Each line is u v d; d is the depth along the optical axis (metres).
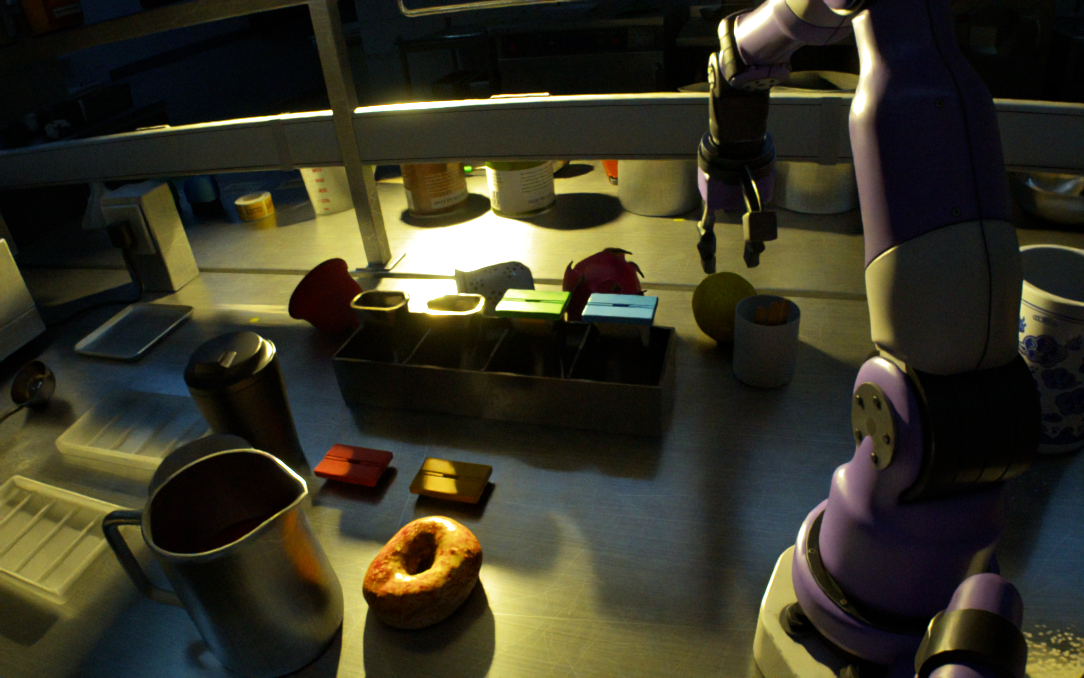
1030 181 0.975
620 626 0.468
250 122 0.974
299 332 0.894
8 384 0.872
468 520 0.576
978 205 0.263
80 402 0.809
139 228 0.998
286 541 0.428
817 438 0.605
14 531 0.612
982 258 0.263
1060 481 0.510
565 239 1.044
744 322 0.654
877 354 0.318
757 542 0.515
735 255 0.935
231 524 0.507
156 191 1.003
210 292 1.043
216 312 0.979
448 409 0.699
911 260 0.277
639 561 0.516
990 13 2.187
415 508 0.595
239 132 0.987
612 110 0.807
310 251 1.130
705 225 0.658
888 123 0.278
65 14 0.918
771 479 0.571
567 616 0.482
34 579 0.555
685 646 0.447
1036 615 0.413
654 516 0.554
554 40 2.852
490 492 0.602
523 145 0.867
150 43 5.185
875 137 0.285
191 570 0.397
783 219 1.021
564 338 0.673
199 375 0.576
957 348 0.273
